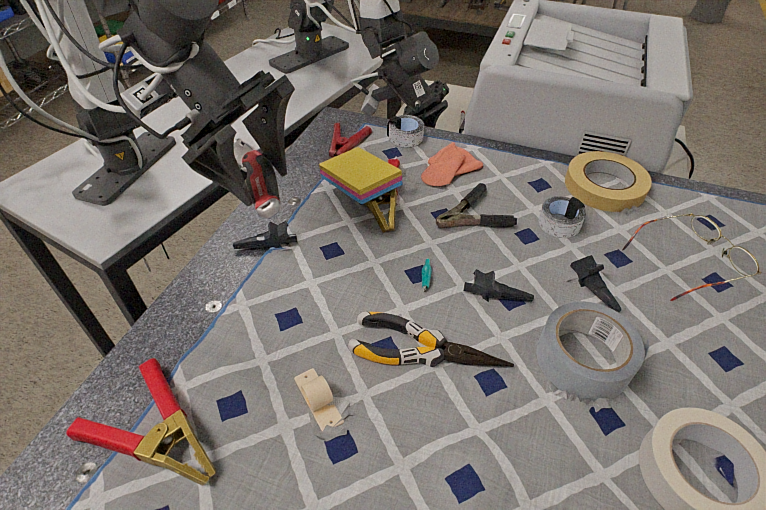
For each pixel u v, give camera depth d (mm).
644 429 548
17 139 2486
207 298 674
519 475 497
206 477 497
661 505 493
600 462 523
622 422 552
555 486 492
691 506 460
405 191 829
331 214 789
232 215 789
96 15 3223
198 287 687
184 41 453
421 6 2804
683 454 529
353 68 1161
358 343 598
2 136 2503
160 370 583
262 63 1177
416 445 525
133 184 863
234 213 792
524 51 942
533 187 838
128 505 493
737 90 2850
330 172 783
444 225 761
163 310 660
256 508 491
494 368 599
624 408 565
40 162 906
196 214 868
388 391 578
